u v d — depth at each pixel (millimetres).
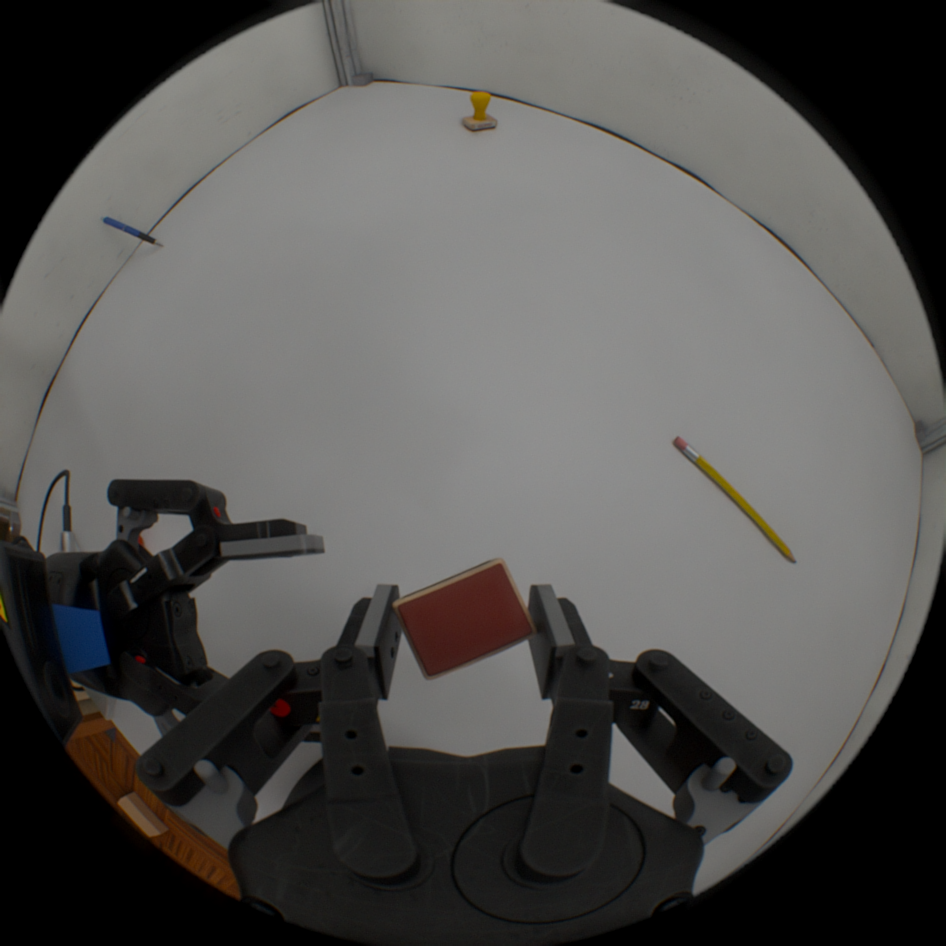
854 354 298
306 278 309
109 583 111
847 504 259
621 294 302
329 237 320
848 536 252
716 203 340
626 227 321
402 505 268
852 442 273
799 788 179
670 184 343
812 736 203
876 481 263
